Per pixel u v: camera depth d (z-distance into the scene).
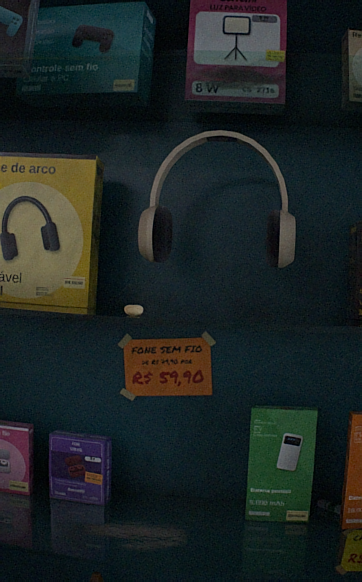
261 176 0.969
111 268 0.966
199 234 0.964
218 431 0.925
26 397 0.948
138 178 0.980
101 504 0.837
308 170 0.966
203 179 0.974
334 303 0.939
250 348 0.938
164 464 0.923
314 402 0.922
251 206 0.964
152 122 0.990
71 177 0.855
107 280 0.964
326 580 0.881
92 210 0.850
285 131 0.975
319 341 0.933
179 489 0.917
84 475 0.845
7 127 1.004
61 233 0.845
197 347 0.942
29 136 1.000
